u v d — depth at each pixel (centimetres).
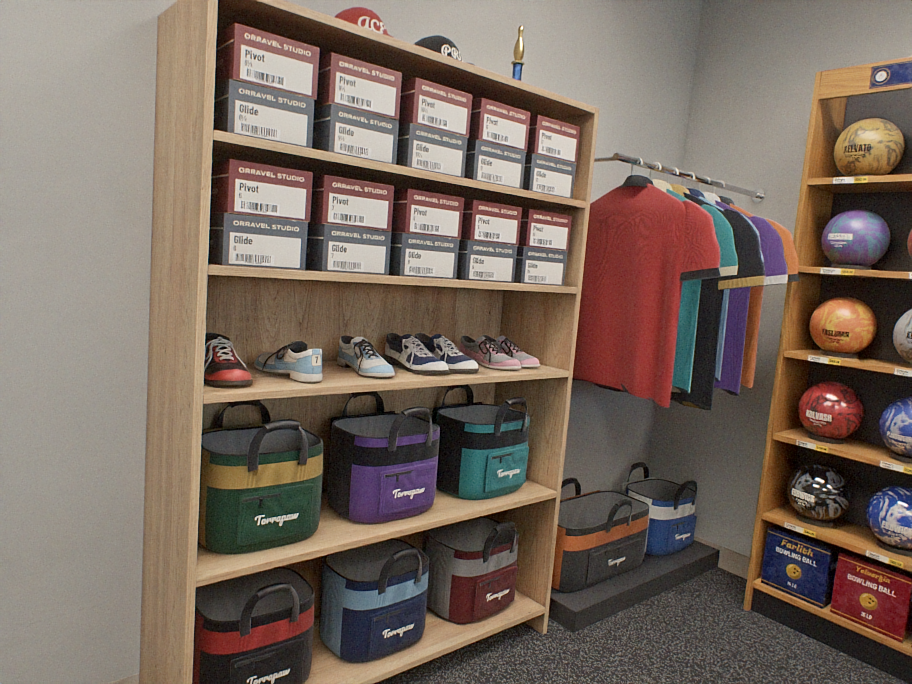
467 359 197.0
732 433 291.3
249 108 141.9
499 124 187.7
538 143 198.9
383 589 186.8
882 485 244.7
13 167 144.4
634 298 222.2
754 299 248.6
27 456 153.7
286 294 188.5
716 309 226.5
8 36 140.7
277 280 186.2
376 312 209.0
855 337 233.3
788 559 248.7
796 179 269.3
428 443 190.4
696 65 302.9
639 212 221.0
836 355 239.3
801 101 267.5
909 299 237.5
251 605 160.3
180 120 145.5
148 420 167.5
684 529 286.6
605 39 262.1
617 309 229.8
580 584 245.6
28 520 155.6
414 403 223.9
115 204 158.2
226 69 141.6
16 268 147.3
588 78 258.8
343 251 161.1
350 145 158.3
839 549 242.4
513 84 186.4
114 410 164.4
